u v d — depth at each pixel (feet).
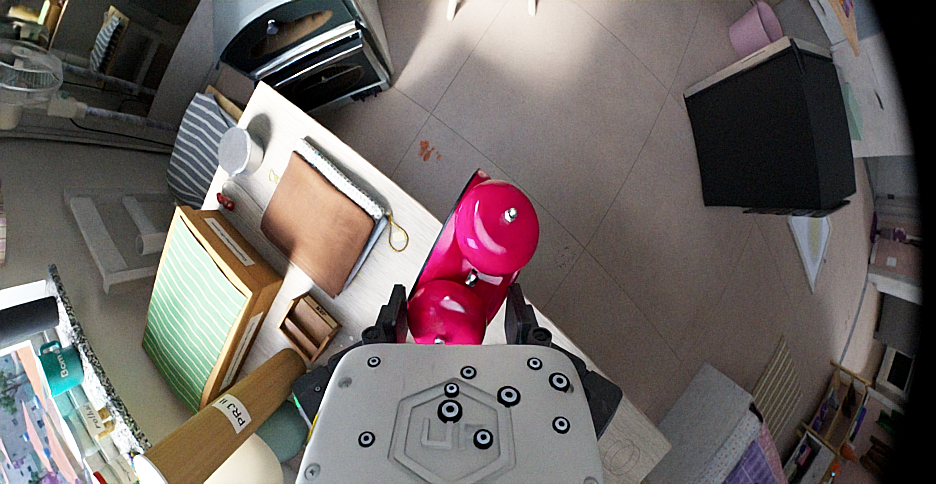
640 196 3.232
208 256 1.481
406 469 0.250
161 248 2.182
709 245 2.974
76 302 1.584
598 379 0.374
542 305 3.734
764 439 1.622
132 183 3.159
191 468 0.872
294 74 2.742
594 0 2.987
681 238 3.112
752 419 1.814
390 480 0.240
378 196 1.600
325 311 1.731
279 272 1.795
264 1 1.924
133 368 1.679
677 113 2.901
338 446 0.280
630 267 3.374
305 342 1.633
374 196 1.605
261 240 1.801
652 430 1.357
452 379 0.340
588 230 3.478
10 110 1.154
